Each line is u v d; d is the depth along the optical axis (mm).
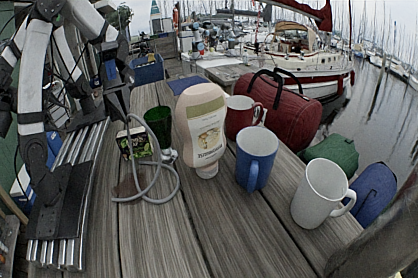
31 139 159
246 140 328
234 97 438
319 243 190
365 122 3408
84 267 161
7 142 706
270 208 275
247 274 179
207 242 227
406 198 51
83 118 488
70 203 221
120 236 228
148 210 277
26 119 146
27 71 138
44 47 163
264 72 828
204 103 242
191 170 357
